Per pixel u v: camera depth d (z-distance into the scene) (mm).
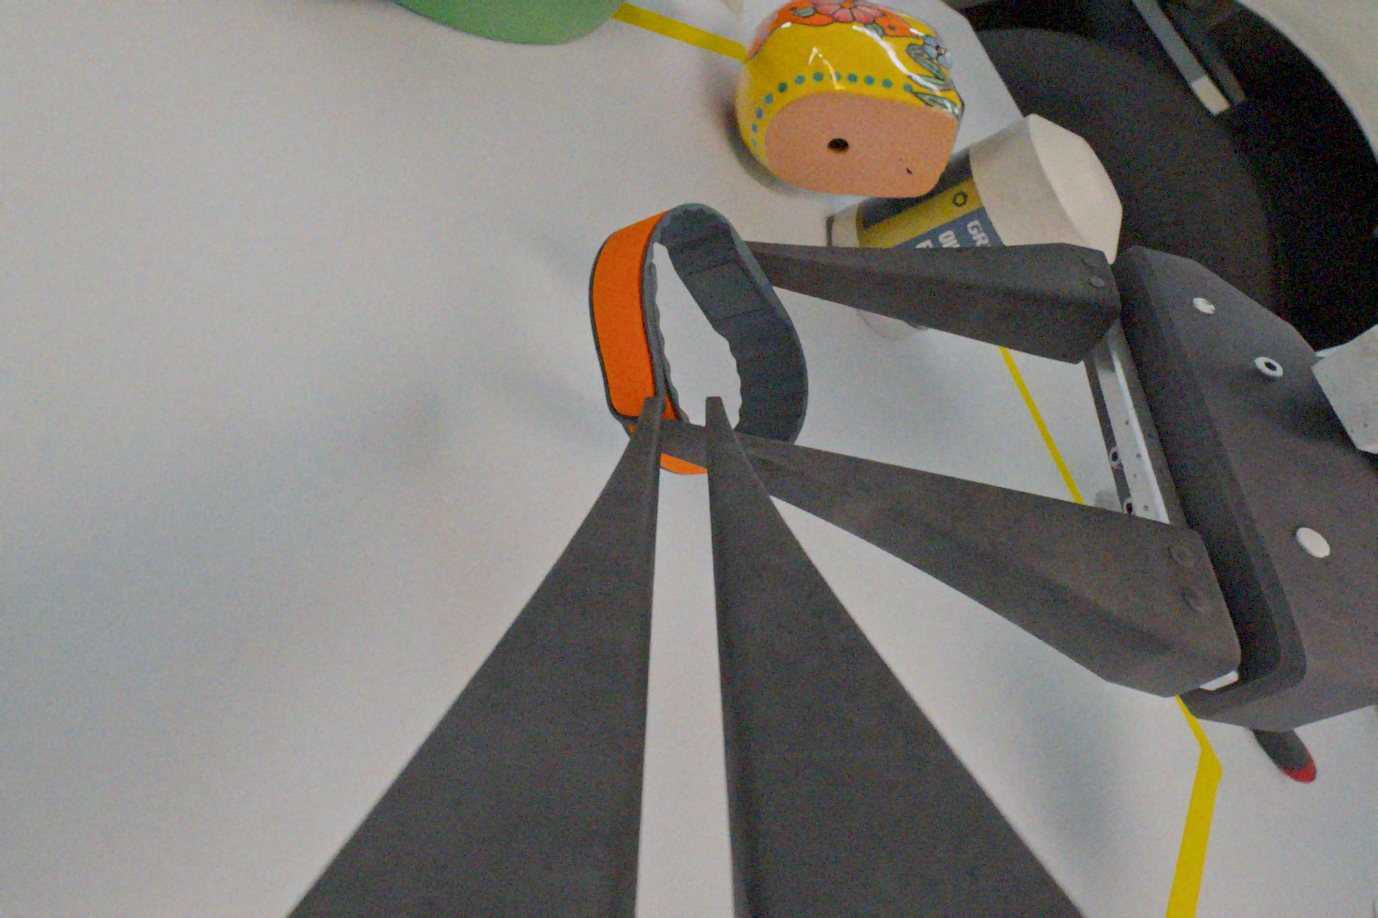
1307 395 173
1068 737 372
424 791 62
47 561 147
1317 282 1491
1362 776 674
